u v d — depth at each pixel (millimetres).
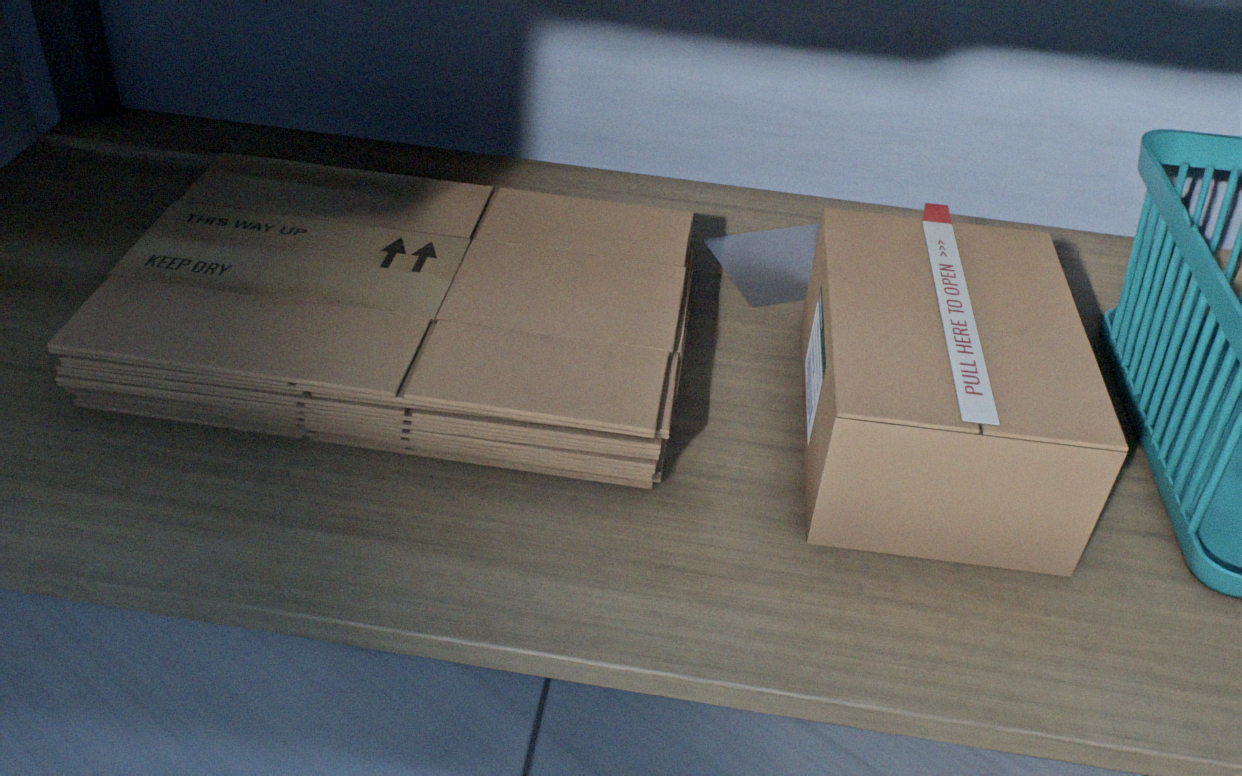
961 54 841
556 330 654
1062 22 817
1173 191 641
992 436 543
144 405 635
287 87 938
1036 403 561
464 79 911
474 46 893
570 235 737
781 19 845
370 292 671
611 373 626
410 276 688
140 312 641
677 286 698
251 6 900
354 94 933
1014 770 738
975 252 672
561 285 691
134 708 732
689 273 722
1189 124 848
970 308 622
